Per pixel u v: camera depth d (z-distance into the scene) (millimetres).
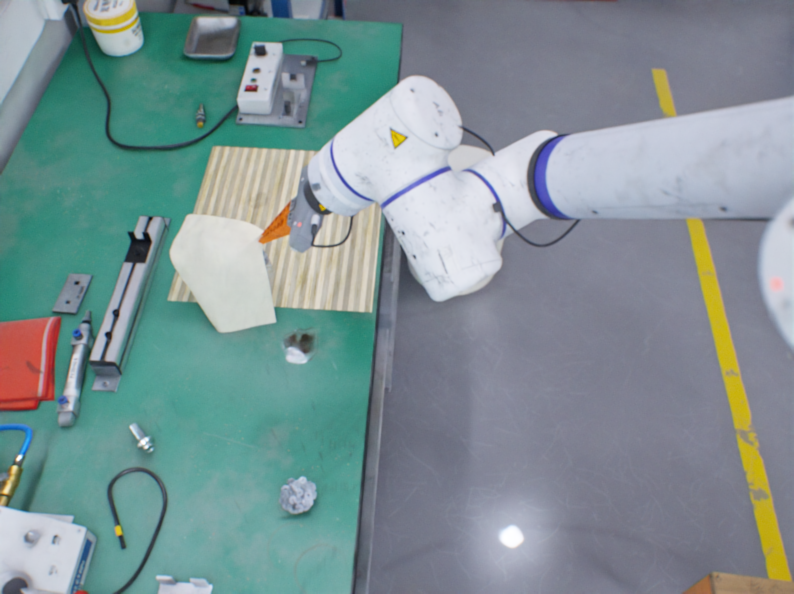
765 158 566
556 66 2813
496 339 2084
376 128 840
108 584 912
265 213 1275
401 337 2089
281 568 923
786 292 387
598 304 2155
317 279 1190
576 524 1772
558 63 2824
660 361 2040
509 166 884
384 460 1870
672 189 661
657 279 2209
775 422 1930
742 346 2069
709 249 2277
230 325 1125
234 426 1038
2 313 1153
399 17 3002
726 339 2082
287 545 940
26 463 1006
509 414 1945
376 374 1174
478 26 2965
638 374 2016
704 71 2794
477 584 1690
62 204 1290
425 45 2891
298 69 1501
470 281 845
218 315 1115
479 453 1880
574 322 2118
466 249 844
